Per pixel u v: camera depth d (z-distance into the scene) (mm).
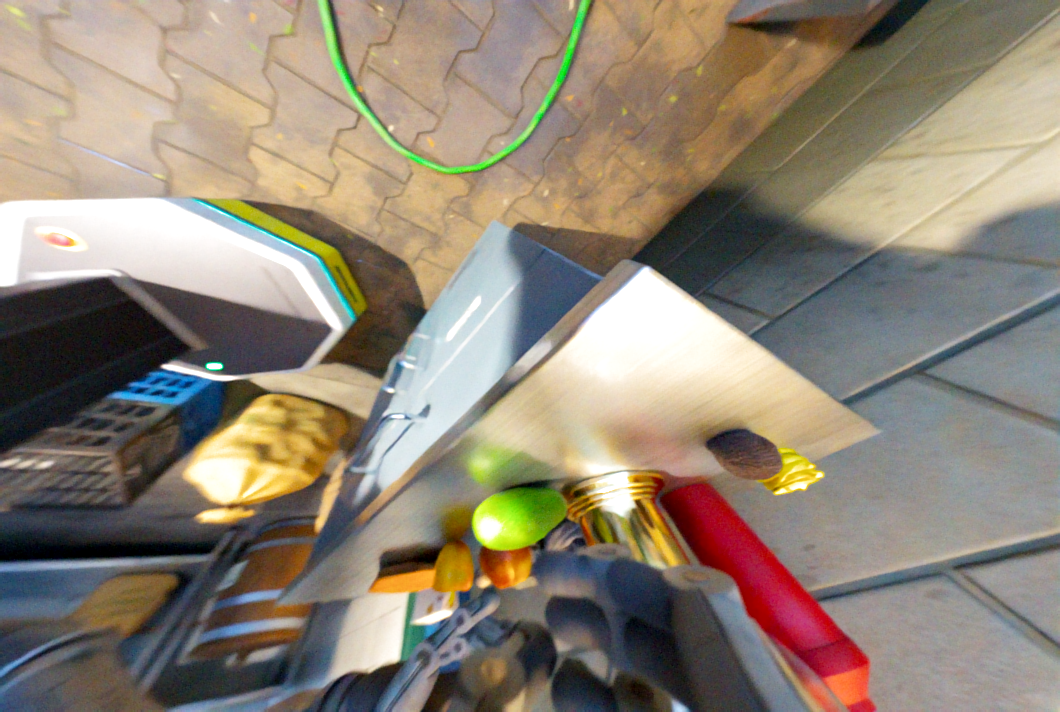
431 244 846
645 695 77
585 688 79
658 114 727
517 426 200
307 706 227
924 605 287
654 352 171
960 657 262
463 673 75
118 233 514
